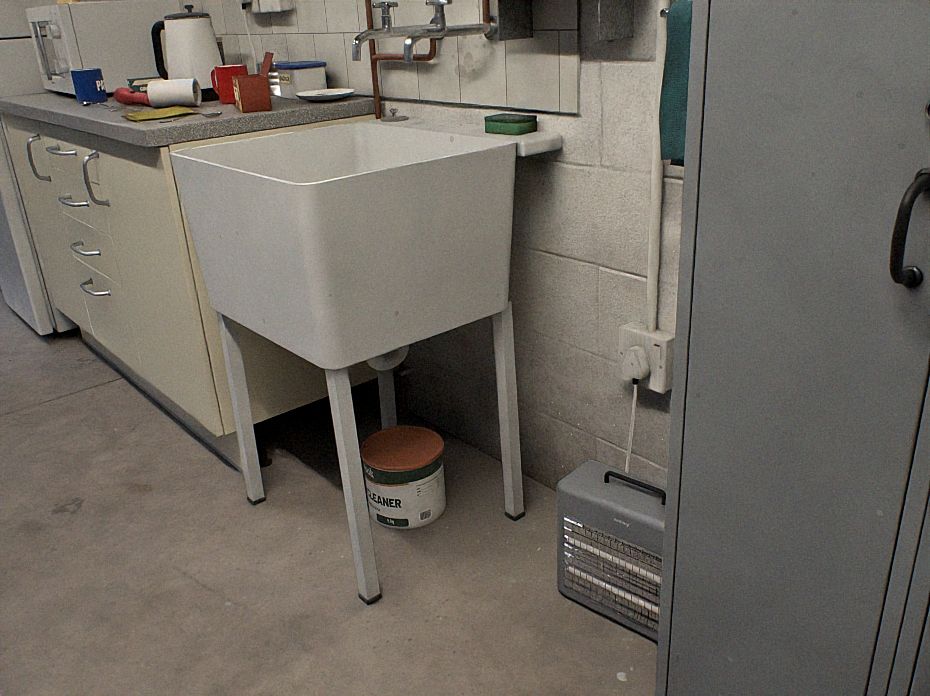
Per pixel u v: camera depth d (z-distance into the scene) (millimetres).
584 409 1829
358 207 1359
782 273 850
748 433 945
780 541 956
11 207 2859
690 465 1028
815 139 781
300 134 1851
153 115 1881
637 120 1485
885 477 830
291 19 2255
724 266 902
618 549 1480
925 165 713
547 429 1951
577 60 1538
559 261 1750
